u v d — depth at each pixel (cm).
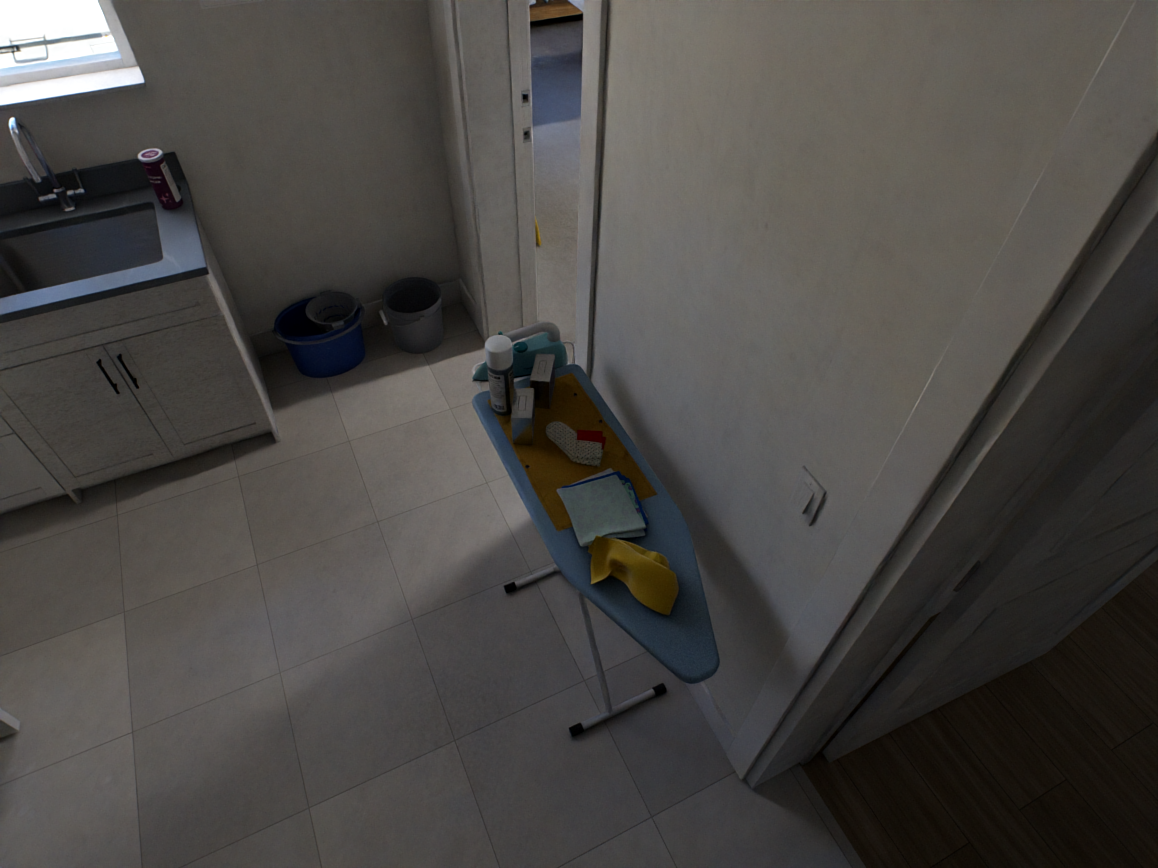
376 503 283.3
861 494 124.8
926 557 120.6
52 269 260.2
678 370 173.3
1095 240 75.6
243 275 307.4
